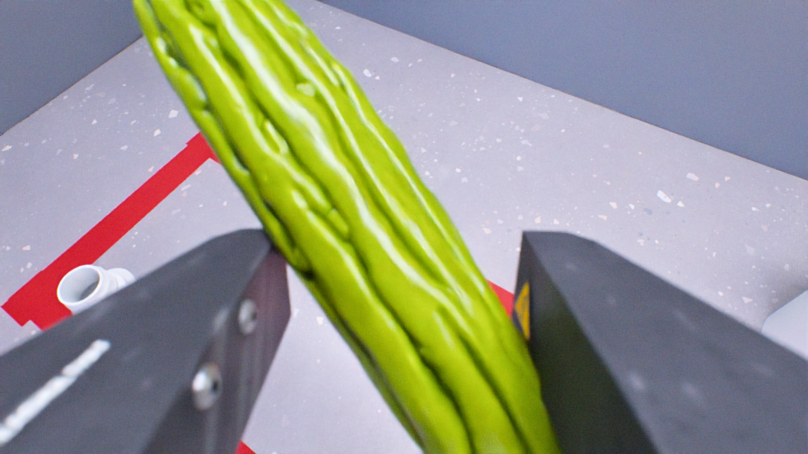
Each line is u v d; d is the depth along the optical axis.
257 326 0.087
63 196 0.514
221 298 0.077
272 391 0.388
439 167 0.505
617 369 0.060
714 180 0.475
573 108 0.540
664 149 0.500
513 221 0.463
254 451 0.364
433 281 0.085
